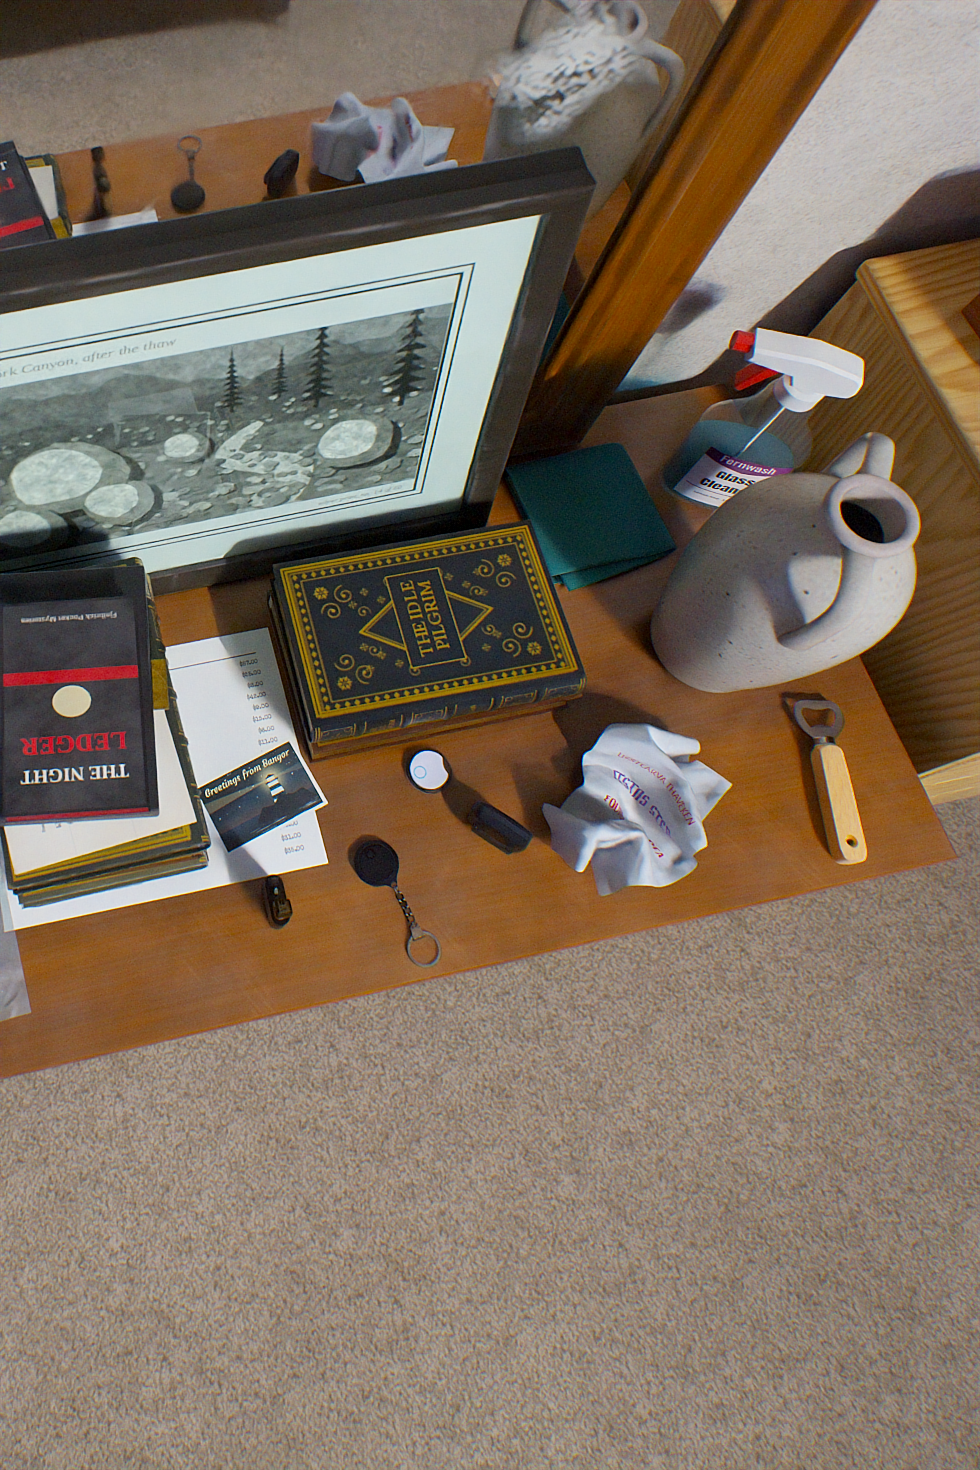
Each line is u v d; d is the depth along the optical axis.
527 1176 1.585
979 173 0.984
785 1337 1.502
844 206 0.987
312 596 1.037
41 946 0.992
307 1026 1.671
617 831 0.969
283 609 1.033
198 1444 1.468
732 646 0.925
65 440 0.924
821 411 1.147
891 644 1.113
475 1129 1.611
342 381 0.933
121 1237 1.565
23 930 0.998
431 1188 1.582
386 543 1.130
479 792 1.040
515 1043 1.656
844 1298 1.518
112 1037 0.961
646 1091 1.626
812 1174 1.579
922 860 1.007
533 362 0.938
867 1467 1.444
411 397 0.969
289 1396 1.487
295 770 1.050
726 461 1.068
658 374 1.211
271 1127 1.617
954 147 0.940
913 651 1.085
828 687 1.074
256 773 1.049
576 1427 1.467
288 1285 1.538
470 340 0.924
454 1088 1.633
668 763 0.997
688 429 1.192
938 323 0.997
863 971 1.686
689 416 1.199
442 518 1.126
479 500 1.102
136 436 0.938
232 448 0.977
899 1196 1.566
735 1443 1.457
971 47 0.828
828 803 1.014
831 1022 1.658
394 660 1.010
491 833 1.007
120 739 0.867
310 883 1.010
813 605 0.851
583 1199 1.572
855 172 0.943
